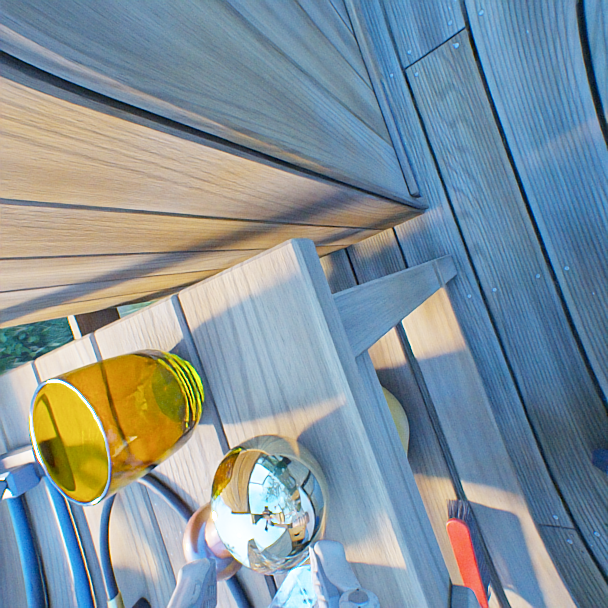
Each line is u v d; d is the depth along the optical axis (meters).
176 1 0.229
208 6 0.261
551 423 0.917
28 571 0.432
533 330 0.903
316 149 0.359
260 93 0.290
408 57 0.943
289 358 0.233
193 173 0.279
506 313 0.925
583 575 0.950
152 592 0.347
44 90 0.161
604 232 0.815
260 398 0.250
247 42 0.298
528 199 0.868
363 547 0.229
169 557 0.327
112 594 0.334
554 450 0.924
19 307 0.488
